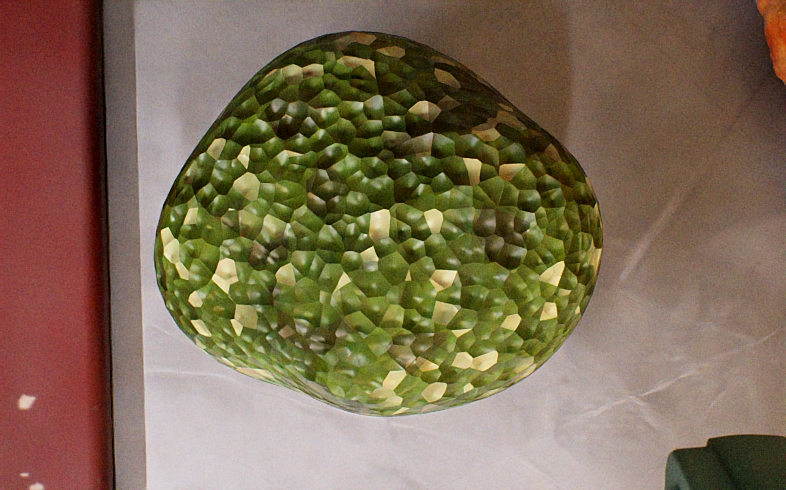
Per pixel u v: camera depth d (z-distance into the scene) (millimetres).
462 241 216
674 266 266
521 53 269
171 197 231
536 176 218
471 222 216
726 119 266
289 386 236
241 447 270
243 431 271
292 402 270
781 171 265
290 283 221
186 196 228
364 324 218
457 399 232
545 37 269
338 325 219
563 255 222
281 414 270
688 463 121
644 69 267
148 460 272
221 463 271
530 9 269
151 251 273
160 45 274
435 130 220
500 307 221
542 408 267
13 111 268
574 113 268
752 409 264
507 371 230
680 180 266
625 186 267
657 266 266
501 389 236
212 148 228
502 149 219
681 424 265
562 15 269
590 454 266
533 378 267
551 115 268
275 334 226
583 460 266
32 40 268
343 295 217
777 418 264
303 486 269
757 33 266
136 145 274
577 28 269
